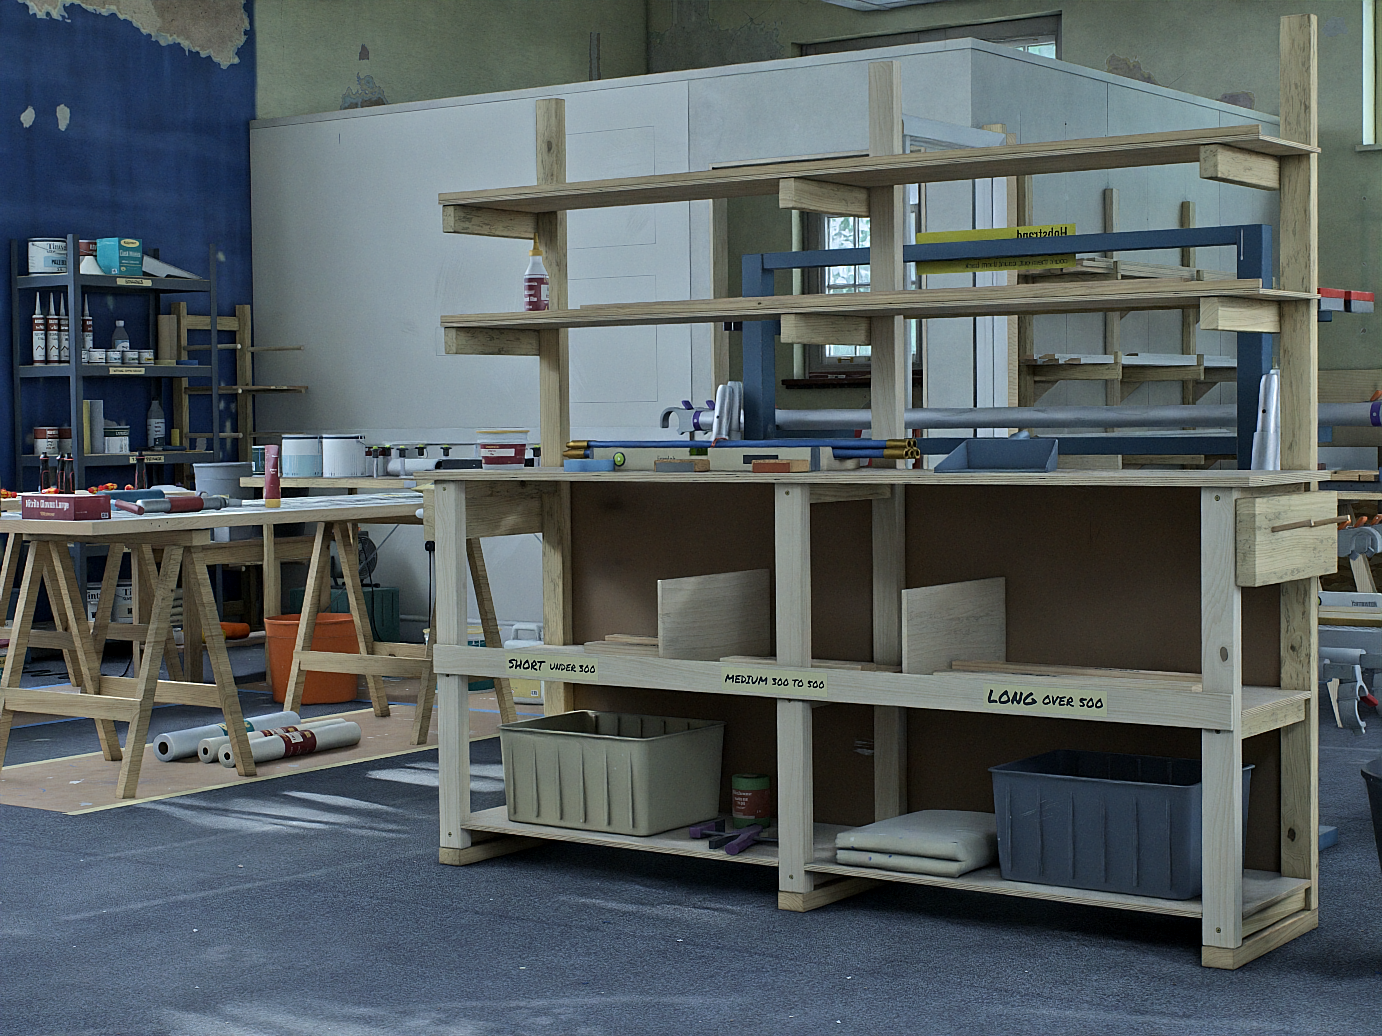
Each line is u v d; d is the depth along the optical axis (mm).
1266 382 5000
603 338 9959
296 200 10969
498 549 10343
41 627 10143
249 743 6701
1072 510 4871
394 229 10621
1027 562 4937
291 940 4590
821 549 5232
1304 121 4513
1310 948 4421
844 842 4755
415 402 10591
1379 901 4832
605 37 13381
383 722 7838
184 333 10700
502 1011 4024
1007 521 4960
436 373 10511
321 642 8343
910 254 5560
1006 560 4965
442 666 5318
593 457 5237
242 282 11105
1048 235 5405
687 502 5439
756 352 5818
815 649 5252
